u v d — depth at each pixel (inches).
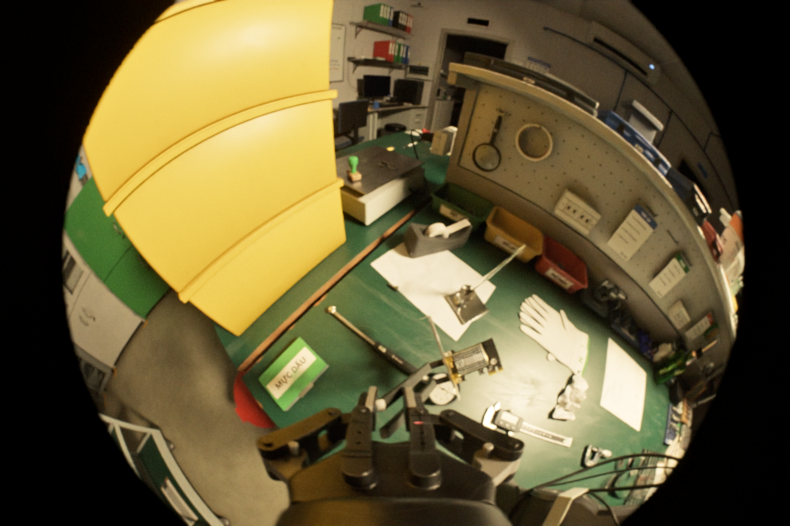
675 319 7.90
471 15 47.30
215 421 21.33
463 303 15.08
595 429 7.48
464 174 21.76
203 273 7.13
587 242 16.29
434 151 20.46
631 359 11.26
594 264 16.76
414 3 52.01
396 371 11.60
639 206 9.46
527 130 14.57
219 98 4.01
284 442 2.21
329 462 2.04
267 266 11.36
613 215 12.82
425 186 25.57
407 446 2.72
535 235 20.00
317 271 15.78
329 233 15.60
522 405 10.16
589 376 11.03
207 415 21.30
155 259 4.26
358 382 10.84
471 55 9.46
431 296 15.51
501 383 11.34
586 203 13.76
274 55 4.54
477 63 9.73
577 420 8.57
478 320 14.53
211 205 6.37
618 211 12.18
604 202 13.00
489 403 10.42
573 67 40.42
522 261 19.01
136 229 2.94
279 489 16.17
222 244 7.80
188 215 5.41
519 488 4.55
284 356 10.54
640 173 8.43
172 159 3.58
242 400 18.89
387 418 9.57
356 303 14.43
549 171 15.62
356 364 11.58
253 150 6.97
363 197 17.93
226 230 7.72
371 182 18.23
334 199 14.05
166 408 15.56
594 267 16.92
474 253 19.17
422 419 3.66
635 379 9.50
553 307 15.83
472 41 118.80
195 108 3.35
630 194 10.32
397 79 90.92
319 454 2.74
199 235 6.34
